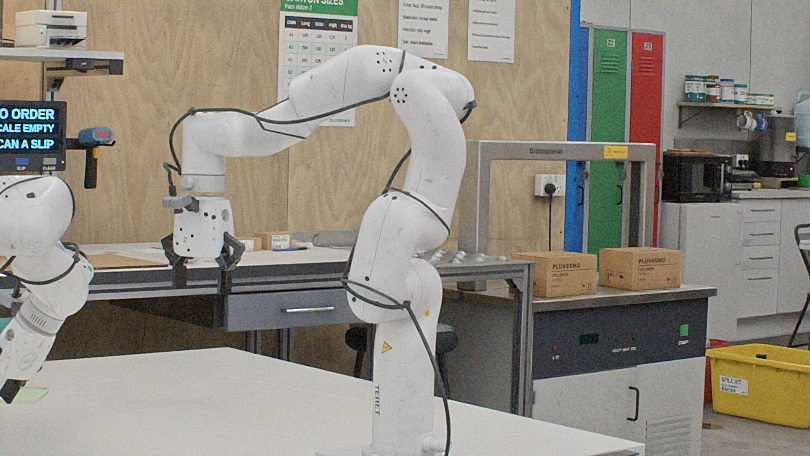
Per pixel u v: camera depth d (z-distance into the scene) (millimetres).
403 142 5058
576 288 4690
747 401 6700
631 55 8397
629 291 4841
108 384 3083
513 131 5361
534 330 4540
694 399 5028
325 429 2714
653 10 9154
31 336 2581
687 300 4968
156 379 3165
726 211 8818
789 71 10039
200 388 3080
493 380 4669
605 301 4694
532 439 2673
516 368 4459
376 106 4978
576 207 8204
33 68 4209
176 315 3990
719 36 9557
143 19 4419
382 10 4966
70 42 3798
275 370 3332
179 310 3978
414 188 2358
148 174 4468
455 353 4802
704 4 9448
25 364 2614
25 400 2834
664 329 4906
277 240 4263
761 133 9747
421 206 2316
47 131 3887
